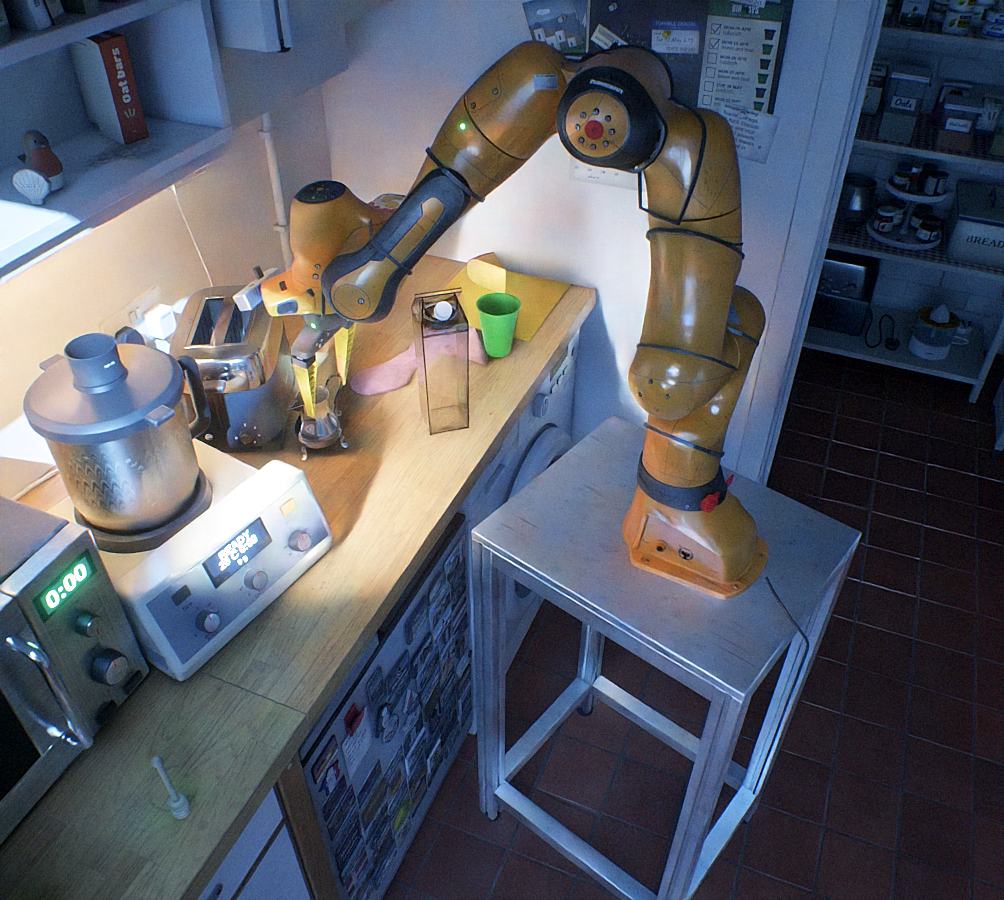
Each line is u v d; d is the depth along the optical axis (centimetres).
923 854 184.7
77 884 91.1
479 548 136.8
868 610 237.2
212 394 137.1
